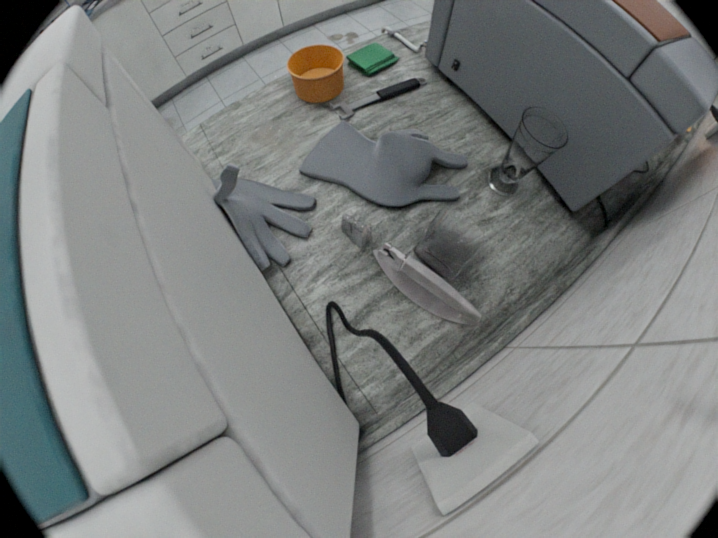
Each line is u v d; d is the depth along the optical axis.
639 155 0.299
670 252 0.219
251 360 0.202
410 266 0.408
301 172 0.512
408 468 0.244
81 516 0.057
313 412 0.255
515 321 0.412
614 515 0.073
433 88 0.569
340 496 0.173
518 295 0.475
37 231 0.075
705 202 0.216
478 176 0.522
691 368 0.100
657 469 0.074
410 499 0.191
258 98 0.563
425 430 0.308
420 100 0.560
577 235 0.500
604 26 0.224
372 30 1.796
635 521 0.062
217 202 0.420
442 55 0.516
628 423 0.112
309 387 0.300
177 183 0.270
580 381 0.184
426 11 1.873
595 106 0.319
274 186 0.515
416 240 0.494
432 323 0.466
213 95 1.661
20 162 0.088
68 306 0.070
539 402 0.203
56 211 0.079
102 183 0.122
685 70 0.178
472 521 0.130
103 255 0.100
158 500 0.061
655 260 0.237
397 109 0.554
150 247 0.151
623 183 0.530
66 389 0.063
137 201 0.159
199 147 0.537
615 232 0.428
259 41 1.717
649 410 0.107
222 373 0.150
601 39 0.241
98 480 0.058
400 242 0.493
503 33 0.365
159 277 0.146
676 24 0.215
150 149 0.232
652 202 0.408
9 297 0.066
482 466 0.158
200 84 1.691
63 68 0.105
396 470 0.254
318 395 0.312
